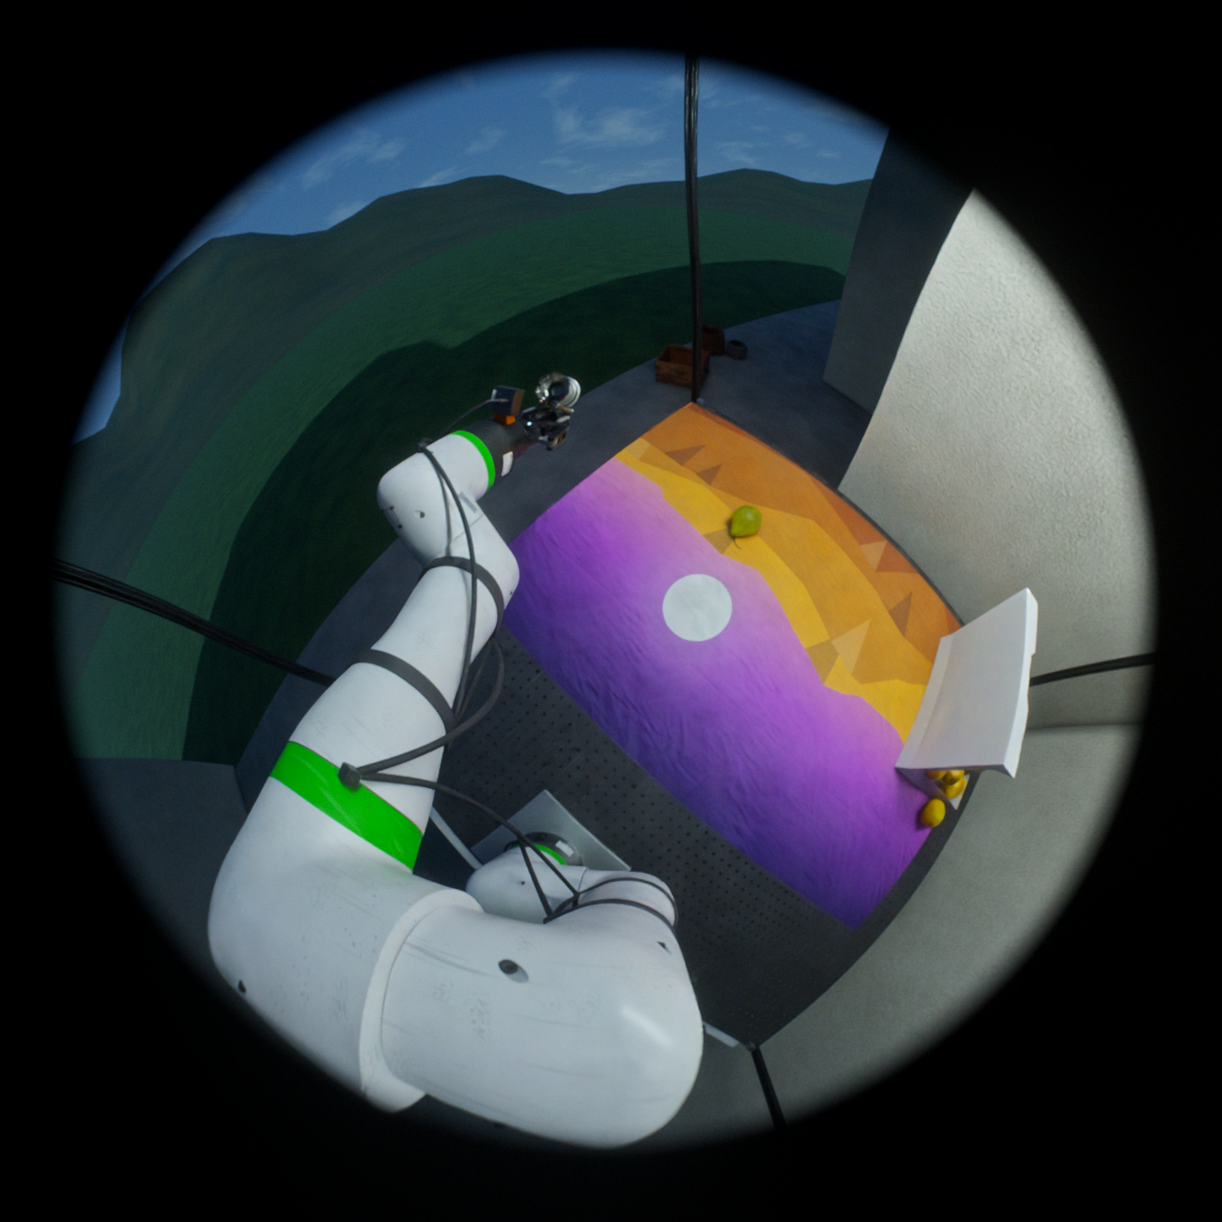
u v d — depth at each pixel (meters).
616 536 0.838
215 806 1.082
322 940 0.052
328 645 1.801
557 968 0.072
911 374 0.424
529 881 0.379
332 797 0.131
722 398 2.110
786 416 1.998
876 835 0.477
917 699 0.578
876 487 0.788
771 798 0.579
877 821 0.492
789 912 0.450
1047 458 0.226
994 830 0.389
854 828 0.503
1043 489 0.260
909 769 0.498
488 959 0.073
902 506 0.734
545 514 0.889
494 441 0.433
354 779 0.141
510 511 1.935
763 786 0.593
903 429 0.563
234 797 1.323
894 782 0.519
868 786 0.535
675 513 0.842
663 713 0.680
